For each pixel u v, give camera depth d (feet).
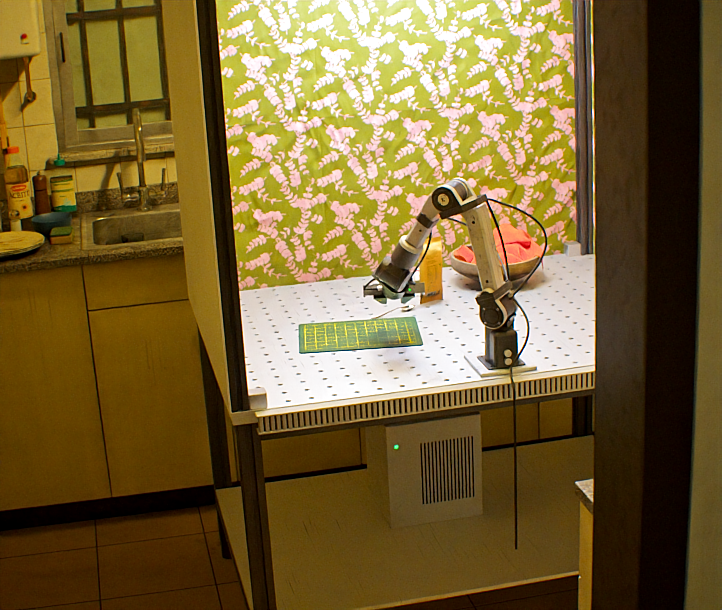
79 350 12.773
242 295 11.913
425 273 11.259
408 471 11.288
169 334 12.920
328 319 11.122
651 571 5.193
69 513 13.476
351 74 11.684
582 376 9.671
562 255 12.607
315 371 9.946
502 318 9.586
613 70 4.854
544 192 12.427
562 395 9.819
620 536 5.346
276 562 10.944
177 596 11.966
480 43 11.860
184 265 12.747
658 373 4.925
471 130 12.086
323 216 12.017
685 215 4.754
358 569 10.760
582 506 7.177
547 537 11.097
